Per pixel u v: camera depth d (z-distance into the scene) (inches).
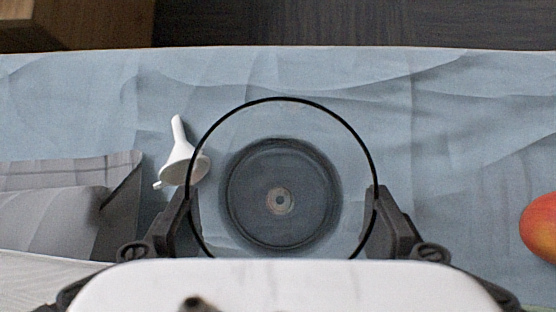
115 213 12.32
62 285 7.37
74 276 7.72
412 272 3.45
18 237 10.92
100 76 14.72
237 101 14.26
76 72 14.82
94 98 14.65
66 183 14.24
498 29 41.52
